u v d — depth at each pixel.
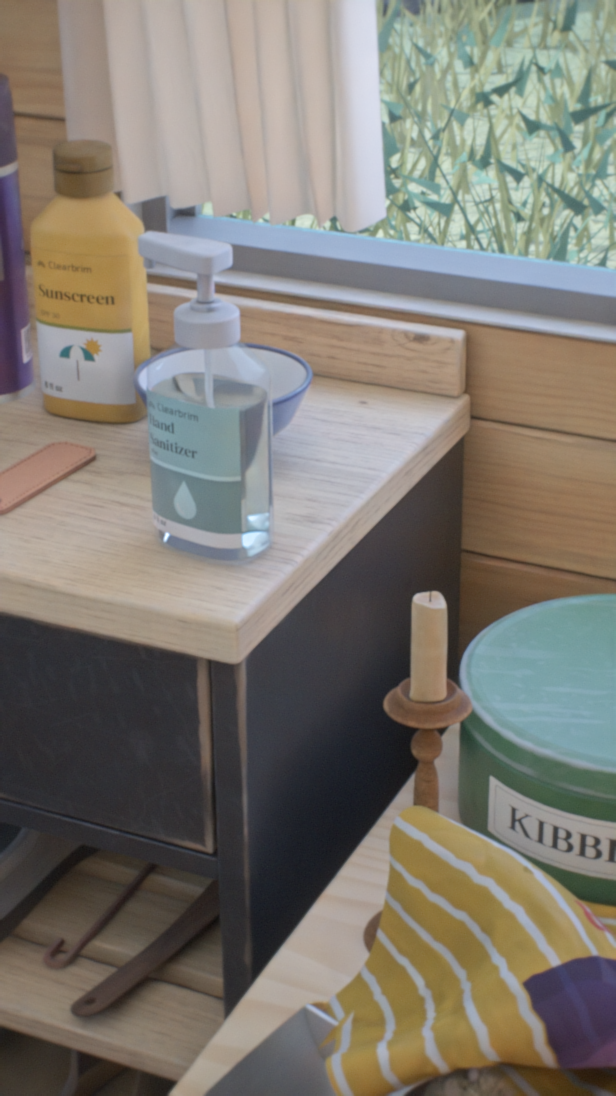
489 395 1.226
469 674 1.065
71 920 1.256
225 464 0.996
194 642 0.987
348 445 1.158
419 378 1.222
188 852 1.064
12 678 1.064
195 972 1.210
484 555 1.279
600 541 1.235
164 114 1.200
